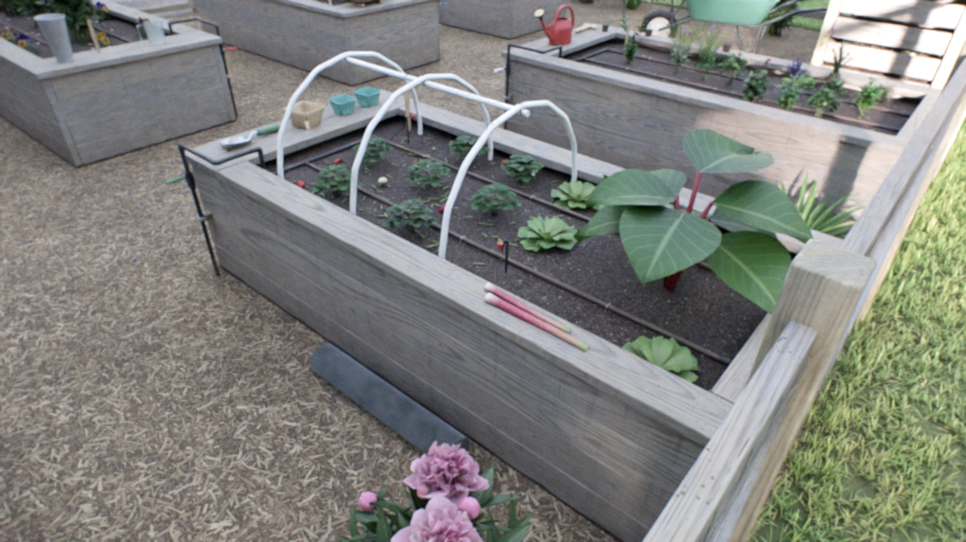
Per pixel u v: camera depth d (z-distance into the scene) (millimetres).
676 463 1494
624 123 3647
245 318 2609
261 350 2445
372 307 2135
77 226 3207
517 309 1701
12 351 2412
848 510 1895
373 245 1997
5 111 4315
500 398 1867
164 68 3943
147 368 2349
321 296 2358
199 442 2062
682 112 3384
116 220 3266
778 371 750
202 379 2306
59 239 3099
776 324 855
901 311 2740
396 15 5249
